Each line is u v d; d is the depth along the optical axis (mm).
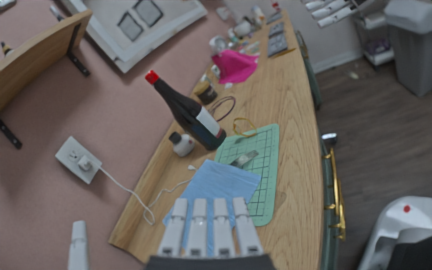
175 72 785
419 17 440
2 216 176
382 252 366
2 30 222
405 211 320
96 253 339
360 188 768
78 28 346
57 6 379
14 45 264
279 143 367
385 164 733
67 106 397
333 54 1559
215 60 794
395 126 805
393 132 797
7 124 245
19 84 259
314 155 291
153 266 75
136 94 600
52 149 340
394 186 621
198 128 454
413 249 151
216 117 630
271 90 532
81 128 421
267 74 622
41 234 245
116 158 486
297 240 208
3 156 223
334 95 1368
